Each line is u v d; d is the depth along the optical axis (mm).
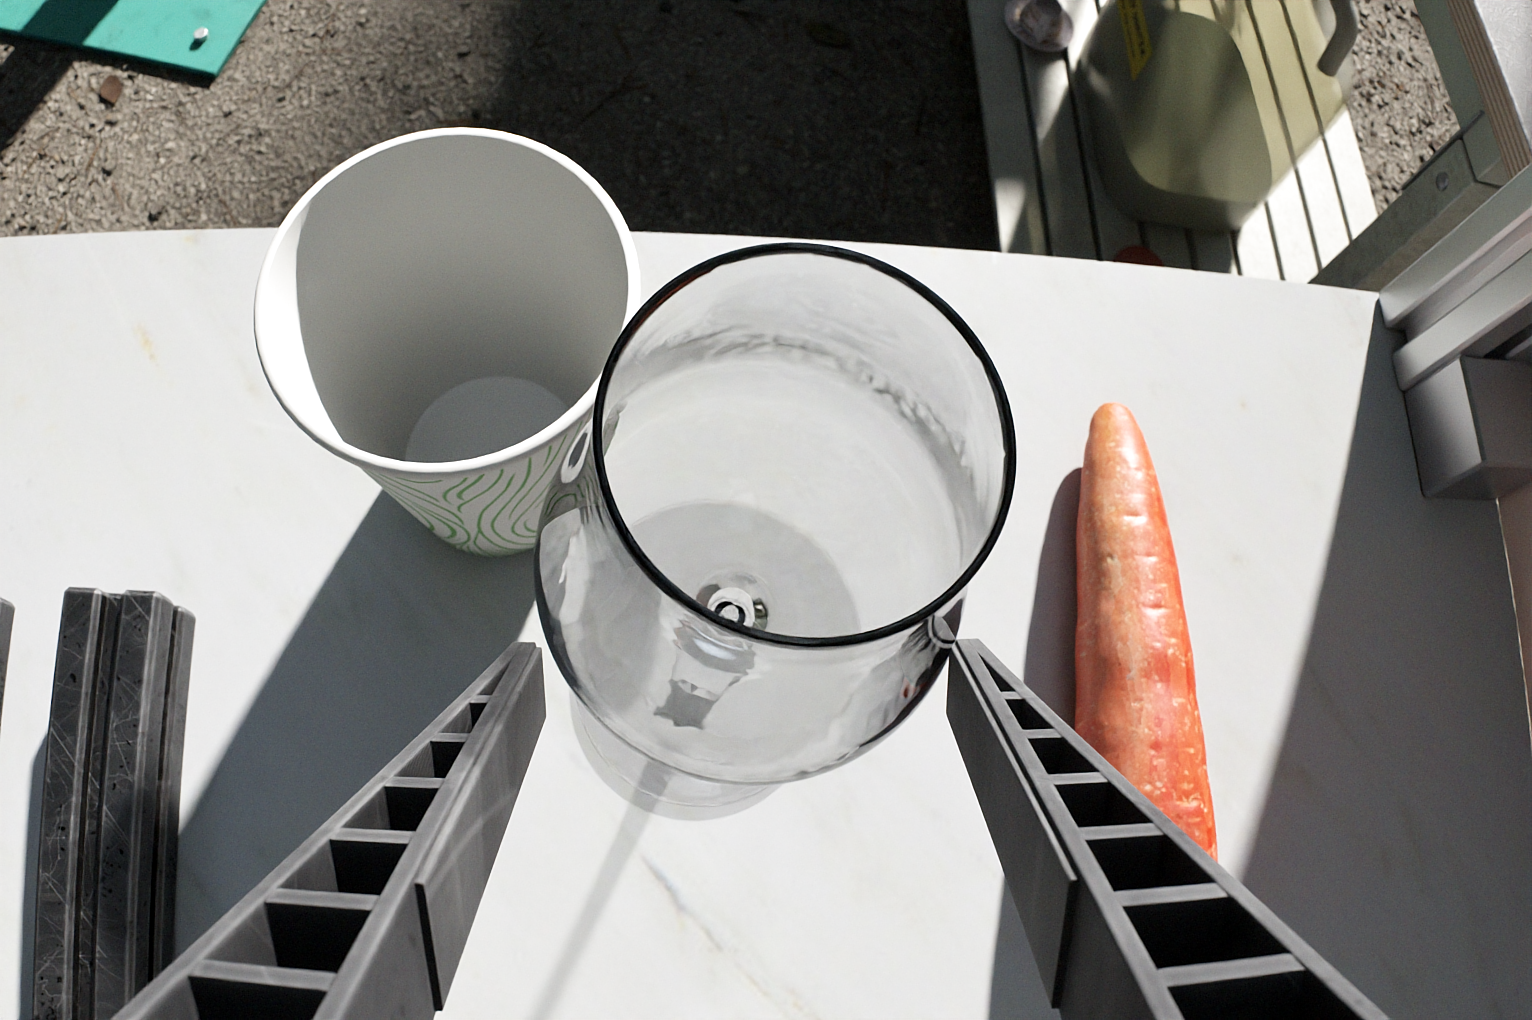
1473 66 400
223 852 287
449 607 313
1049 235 1127
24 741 290
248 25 1332
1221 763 316
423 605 312
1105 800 129
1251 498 343
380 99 1315
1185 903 101
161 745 282
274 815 291
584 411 216
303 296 238
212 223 1247
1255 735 320
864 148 1344
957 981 293
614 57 1358
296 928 104
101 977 246
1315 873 308
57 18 1314
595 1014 283
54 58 1308
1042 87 1184
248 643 305
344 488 321
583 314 274
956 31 1417
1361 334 367
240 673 302
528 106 1326
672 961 289
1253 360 359
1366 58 1494
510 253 271
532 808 298
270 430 324
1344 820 314
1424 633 334
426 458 319
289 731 299
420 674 307
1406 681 329
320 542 315
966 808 307
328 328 254
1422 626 335
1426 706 327
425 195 249
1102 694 291
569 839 297
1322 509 344
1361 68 1485
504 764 150
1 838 280
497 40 1354
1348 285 516
